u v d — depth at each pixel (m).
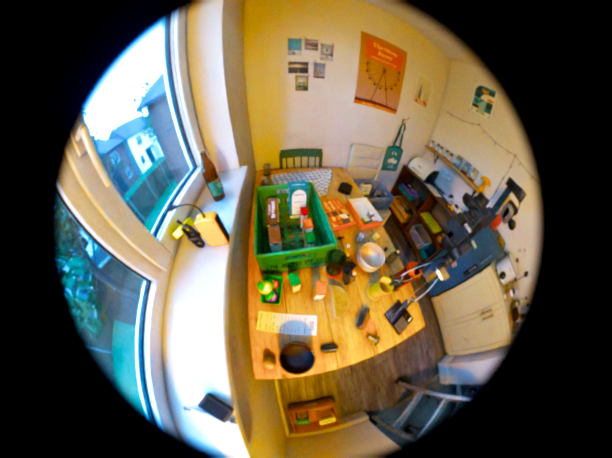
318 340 0.417
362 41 0.418
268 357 0.349
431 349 0.681
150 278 0.231
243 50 0.447
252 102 0.806
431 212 1.318
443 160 1.003
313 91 0.800
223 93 0.390
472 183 0.636
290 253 0.473
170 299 0.267
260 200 0.746
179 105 0.305
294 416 0.448
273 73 0.653
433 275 0.327
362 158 1.253
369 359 0.781
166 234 0.305
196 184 0.490
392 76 0.632
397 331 0.398
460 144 0.706
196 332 0.229
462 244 0.245
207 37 0.154
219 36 0.171
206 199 0.536
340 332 0.434
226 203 0.518
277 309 0.493
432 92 0.639
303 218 0.665
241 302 0.507
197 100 0.373
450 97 0.545
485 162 0.470
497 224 0.386
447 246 0.304
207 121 0.466
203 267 0.346
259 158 1.200
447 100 0.605
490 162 0.411
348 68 0.638
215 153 0.600
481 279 0.463
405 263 1.382
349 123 1.031
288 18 0.284
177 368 0.148
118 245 0.141
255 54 0.505
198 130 0.453
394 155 1.267
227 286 0.333
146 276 0.221
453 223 0.278
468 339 0.380
